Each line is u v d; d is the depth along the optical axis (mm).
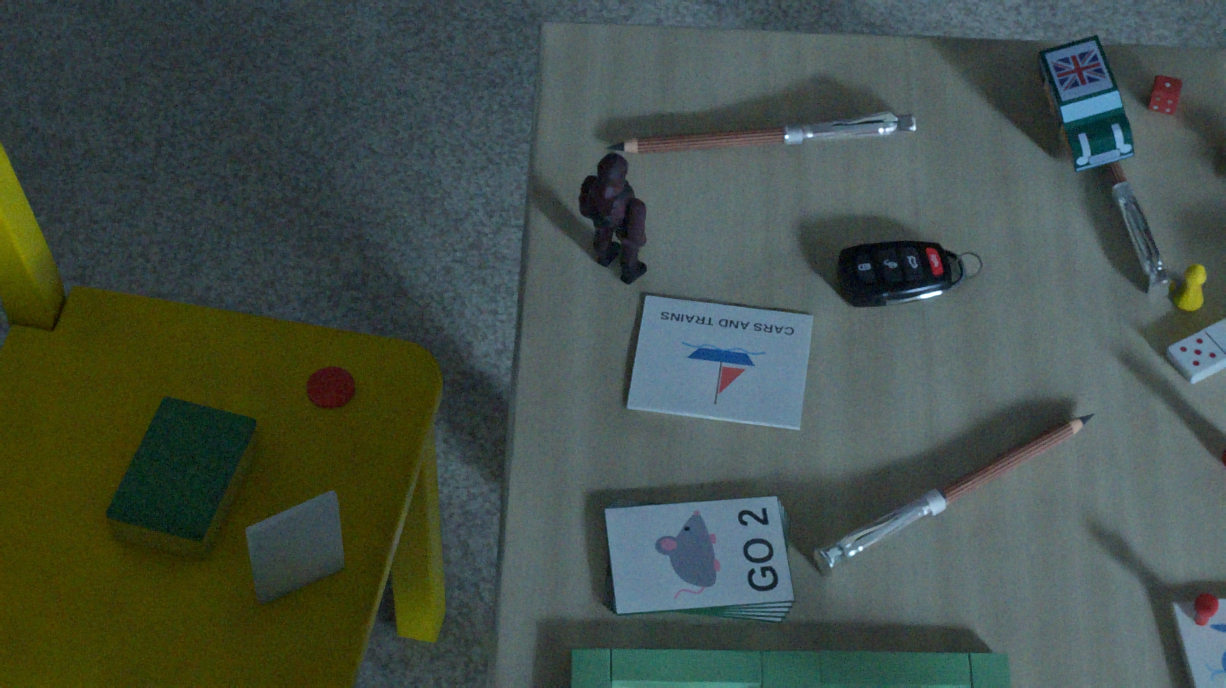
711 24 2220
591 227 1418
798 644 1256
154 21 2213
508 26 2215
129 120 2142
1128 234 1412
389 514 1541
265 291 2031
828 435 1333
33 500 1543
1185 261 1409
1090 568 1285
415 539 1732
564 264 1402
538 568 1281
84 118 2142
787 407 1341
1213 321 1384
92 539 1527
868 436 1333
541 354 1363
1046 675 1247
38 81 2168
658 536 1286
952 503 1308
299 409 1588
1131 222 1411
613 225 1348
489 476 1925
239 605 1500
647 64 1496
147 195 2091
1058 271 1404
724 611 1263
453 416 1959
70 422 1579
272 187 2098
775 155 1453
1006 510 1306
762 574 1273
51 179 2100
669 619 1263
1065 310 1387
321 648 1483
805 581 1278
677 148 1448
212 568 1515
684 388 1348
